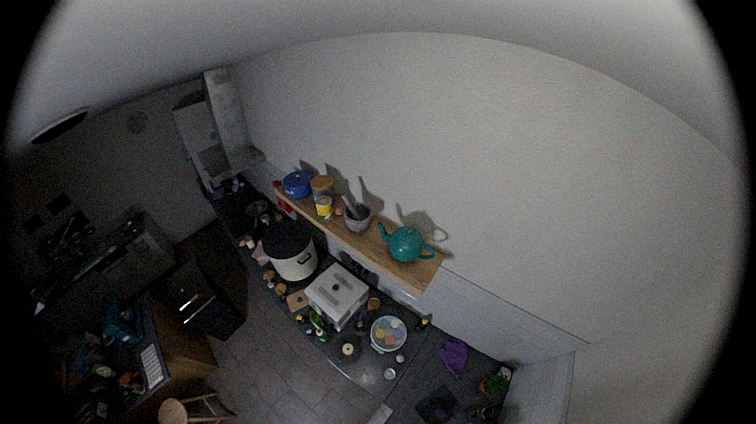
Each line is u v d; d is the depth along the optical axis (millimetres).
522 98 352
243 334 1628
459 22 263
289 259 1105
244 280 2159
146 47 159
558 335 543
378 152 730
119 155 1248
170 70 474
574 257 416
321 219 879
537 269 523
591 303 408
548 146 363
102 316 474
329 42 584
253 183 2220
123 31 76
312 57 669
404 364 950
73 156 691
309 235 1236
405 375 896
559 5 91
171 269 2004
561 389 420
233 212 1886
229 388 1145
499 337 799
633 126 195
